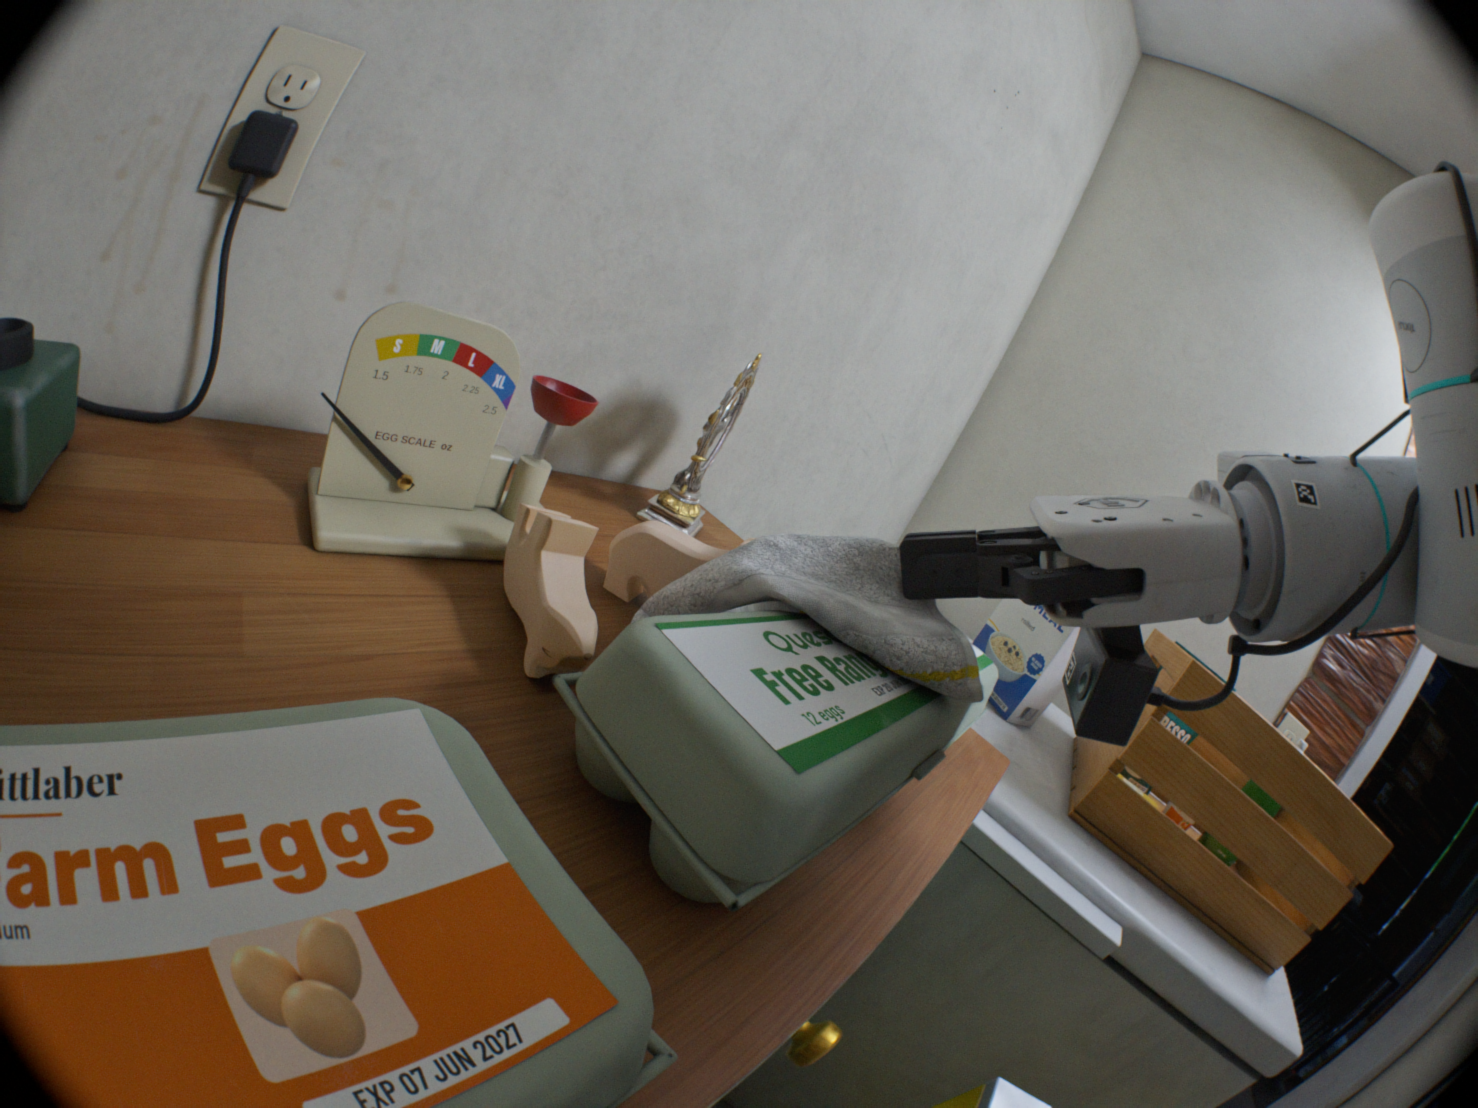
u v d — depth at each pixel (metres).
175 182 0.136
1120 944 0.356
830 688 0.207
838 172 0.486
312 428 0.306
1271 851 0.338
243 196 0.171
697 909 0.164
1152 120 0.735
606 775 0.180
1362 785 1.627
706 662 0.180
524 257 0.351
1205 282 0.731
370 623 0.200
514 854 0.084
